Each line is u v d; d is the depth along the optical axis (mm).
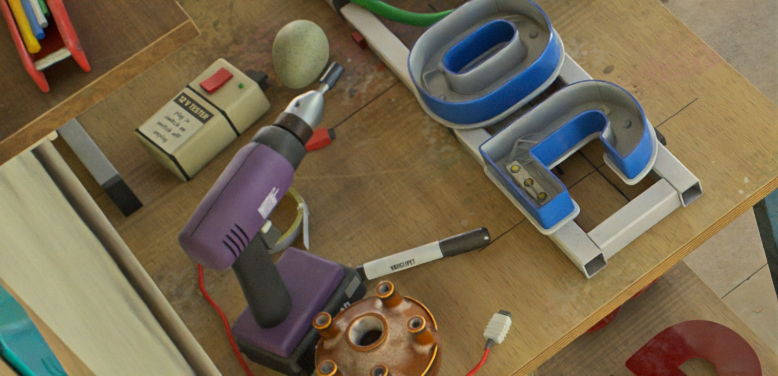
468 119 1762
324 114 1847
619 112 1745
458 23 1825
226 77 1834
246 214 1519
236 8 1954
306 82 1845
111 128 1885
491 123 1767
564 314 1660
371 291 1711
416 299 1697
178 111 1824
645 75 1805
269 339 1622
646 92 1793
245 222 1519
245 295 1599
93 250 1596
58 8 1205
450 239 1707
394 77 1860
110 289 1427
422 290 1702
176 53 1931
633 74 1809
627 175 1694
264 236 1578
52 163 2088
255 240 1556
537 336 1652
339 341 1613
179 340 1880
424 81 1796
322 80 1599
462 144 1786
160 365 1335
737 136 1743
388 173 1789
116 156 1862
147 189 1830
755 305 2561
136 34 1214
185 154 1802
